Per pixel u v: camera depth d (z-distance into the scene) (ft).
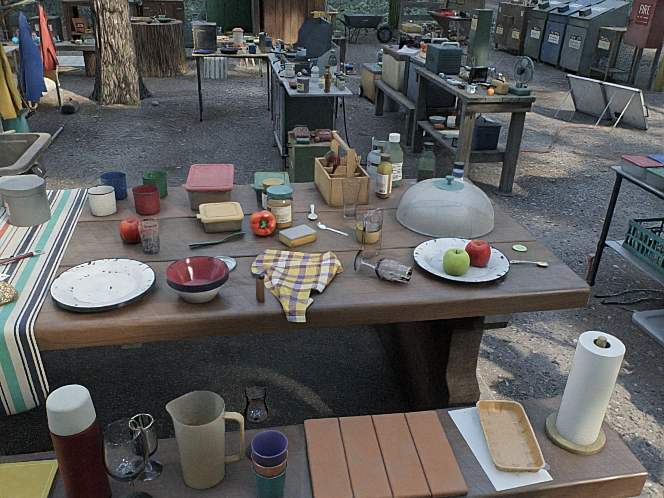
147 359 8.378
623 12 31.674
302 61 16.120
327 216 6.534
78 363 8.246
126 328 4.593
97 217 6.303
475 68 15.374
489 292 5.155
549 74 33.208
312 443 4.760
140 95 24.057
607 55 32.635
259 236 6.012
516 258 5.757
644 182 9.727
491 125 15.237
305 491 4.402
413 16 44.425
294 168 14.797
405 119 22.705
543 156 18.907
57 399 3.796
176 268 4.949
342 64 32.723
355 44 41.890
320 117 16.104
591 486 4.613
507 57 38.678
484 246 5.469
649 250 10.149
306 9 39.122
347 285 5.173
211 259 5.052
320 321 4.905
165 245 5.758
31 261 5.365
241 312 4.754
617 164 18.419
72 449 3.849
